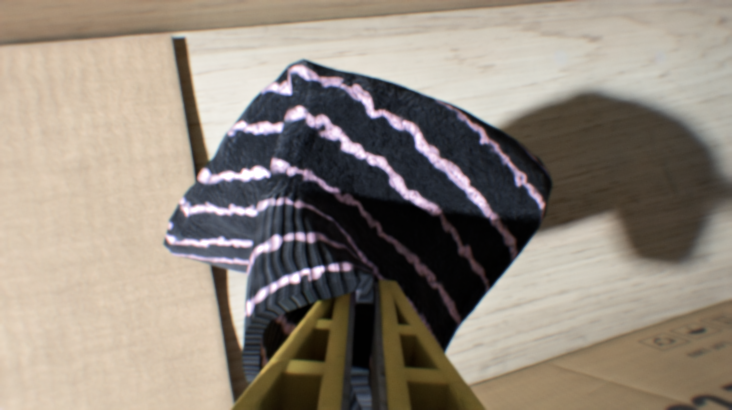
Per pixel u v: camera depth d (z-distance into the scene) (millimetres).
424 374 65
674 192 305
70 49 225
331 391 59
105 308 227
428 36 269
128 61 230
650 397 219
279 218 104
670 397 216
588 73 292
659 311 301
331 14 248
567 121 288
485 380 273
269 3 223
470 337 273
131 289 229
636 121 299
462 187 132
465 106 274
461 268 134
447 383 63
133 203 227
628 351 270
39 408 218
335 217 117
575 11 290
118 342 228
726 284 313
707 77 312
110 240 223
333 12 246
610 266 294
